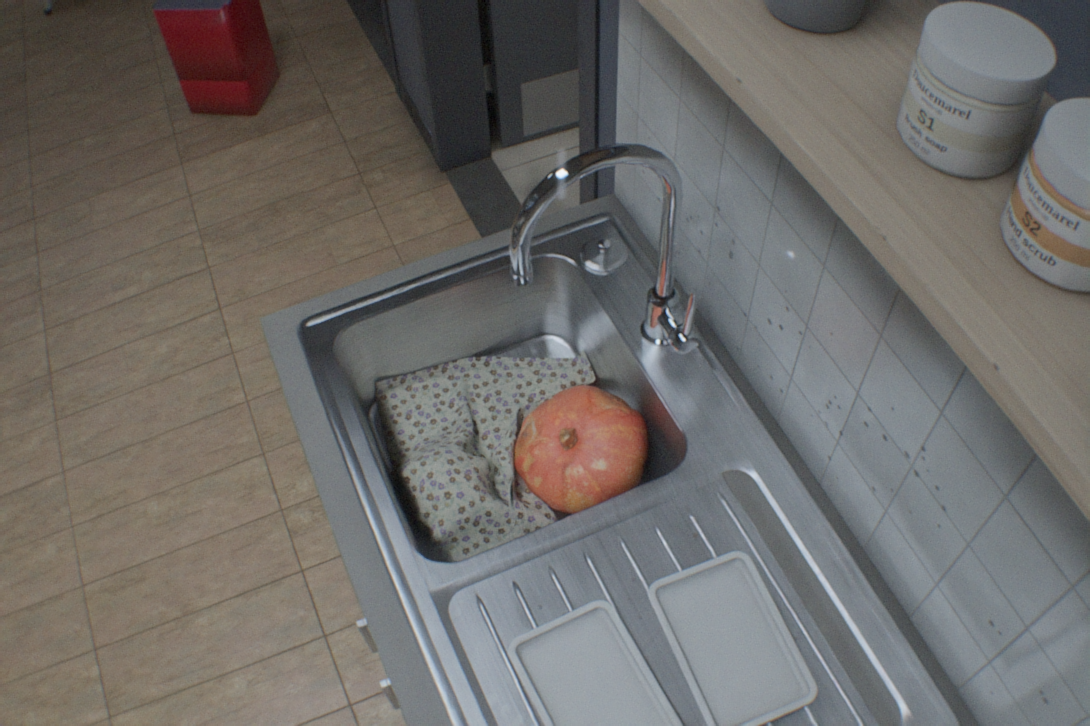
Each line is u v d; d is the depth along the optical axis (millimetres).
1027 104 495
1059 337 468
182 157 2885
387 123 2939
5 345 2447
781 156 948
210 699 1864
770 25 635
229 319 2477
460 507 1241
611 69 1355
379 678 1896
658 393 1223
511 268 1051
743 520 1116
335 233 2654
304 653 1929
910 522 960
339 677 1898
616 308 1305
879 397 938
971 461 821
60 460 2220
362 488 1145
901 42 624
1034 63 486
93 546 2078
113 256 2635
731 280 1171
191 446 2241
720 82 619
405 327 1354
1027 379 452
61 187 2831
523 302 1424
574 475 1233
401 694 995
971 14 514
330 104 3010
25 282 2587
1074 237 455
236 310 2495
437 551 1254
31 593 2004
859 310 917
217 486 2174
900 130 557
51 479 2187
